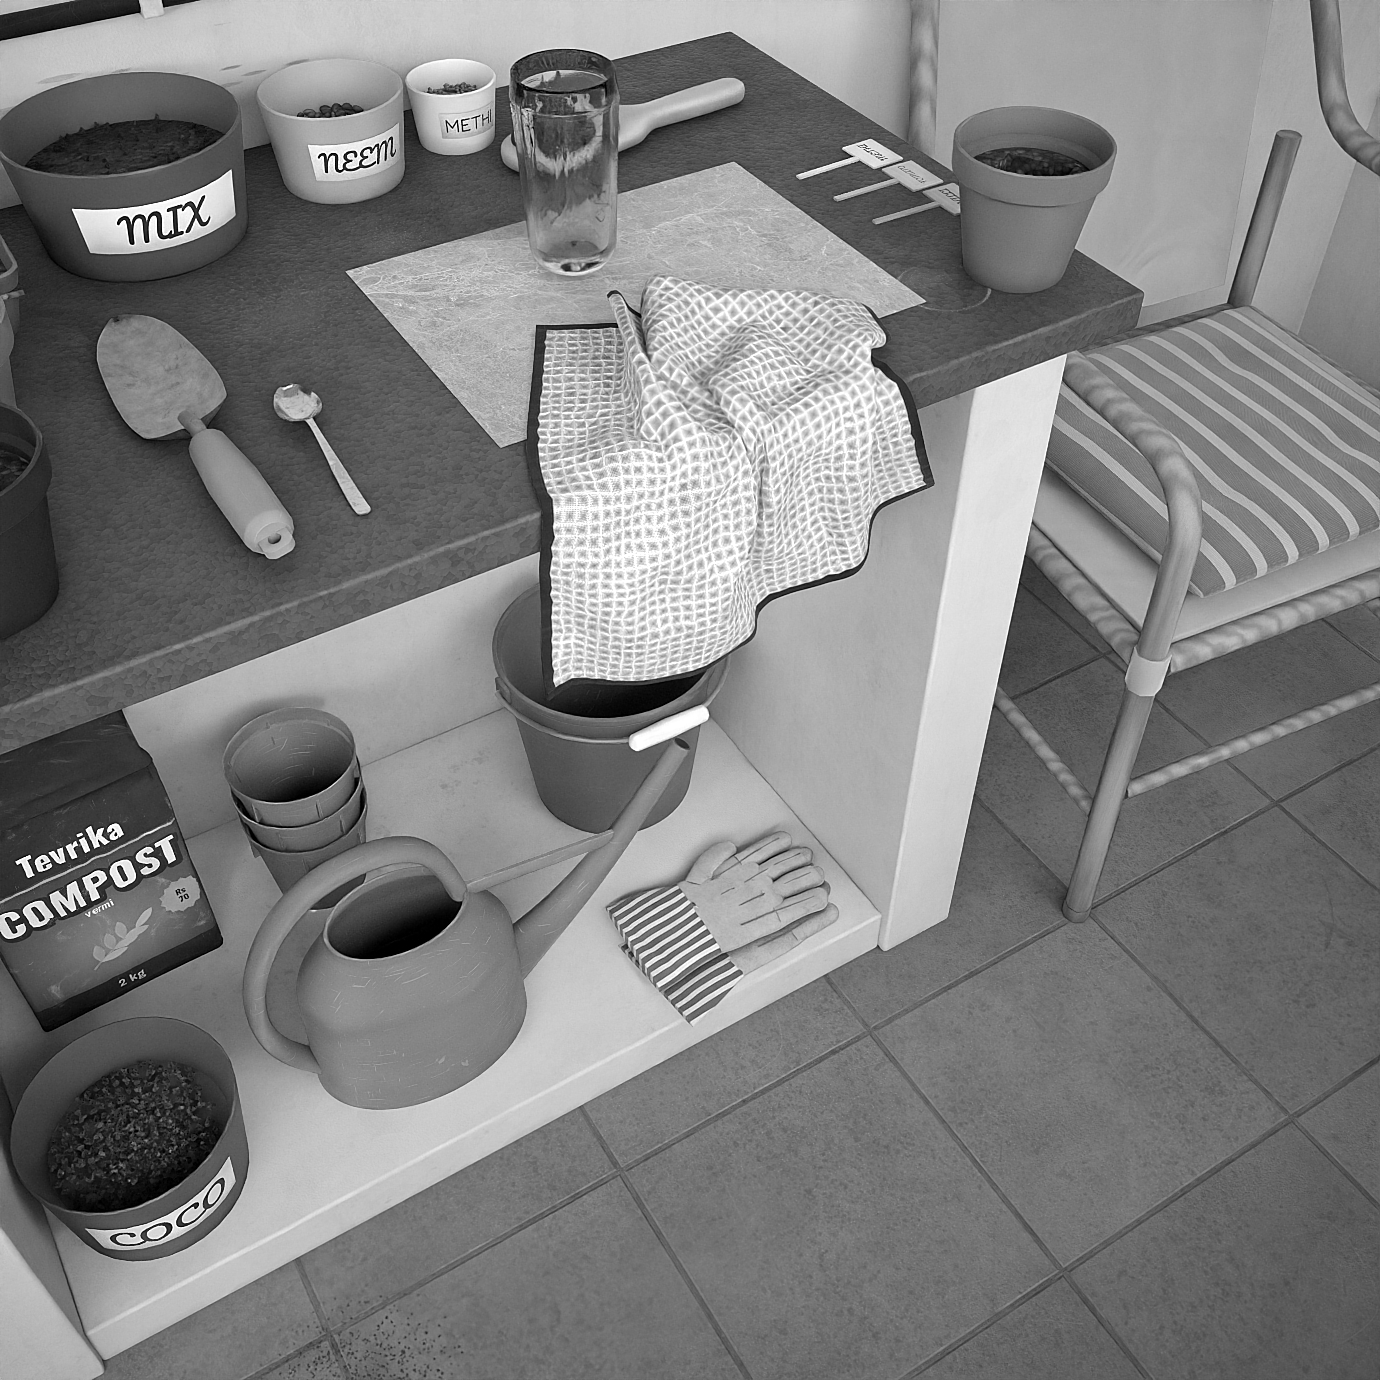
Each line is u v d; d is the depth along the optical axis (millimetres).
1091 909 1661
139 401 948
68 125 1104
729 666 1556
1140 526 1454
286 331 1015
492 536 867
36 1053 1461
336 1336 1328
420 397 960
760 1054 1530
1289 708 1882
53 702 776
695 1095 1497
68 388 966
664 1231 1397
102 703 793
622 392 955
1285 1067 1521
